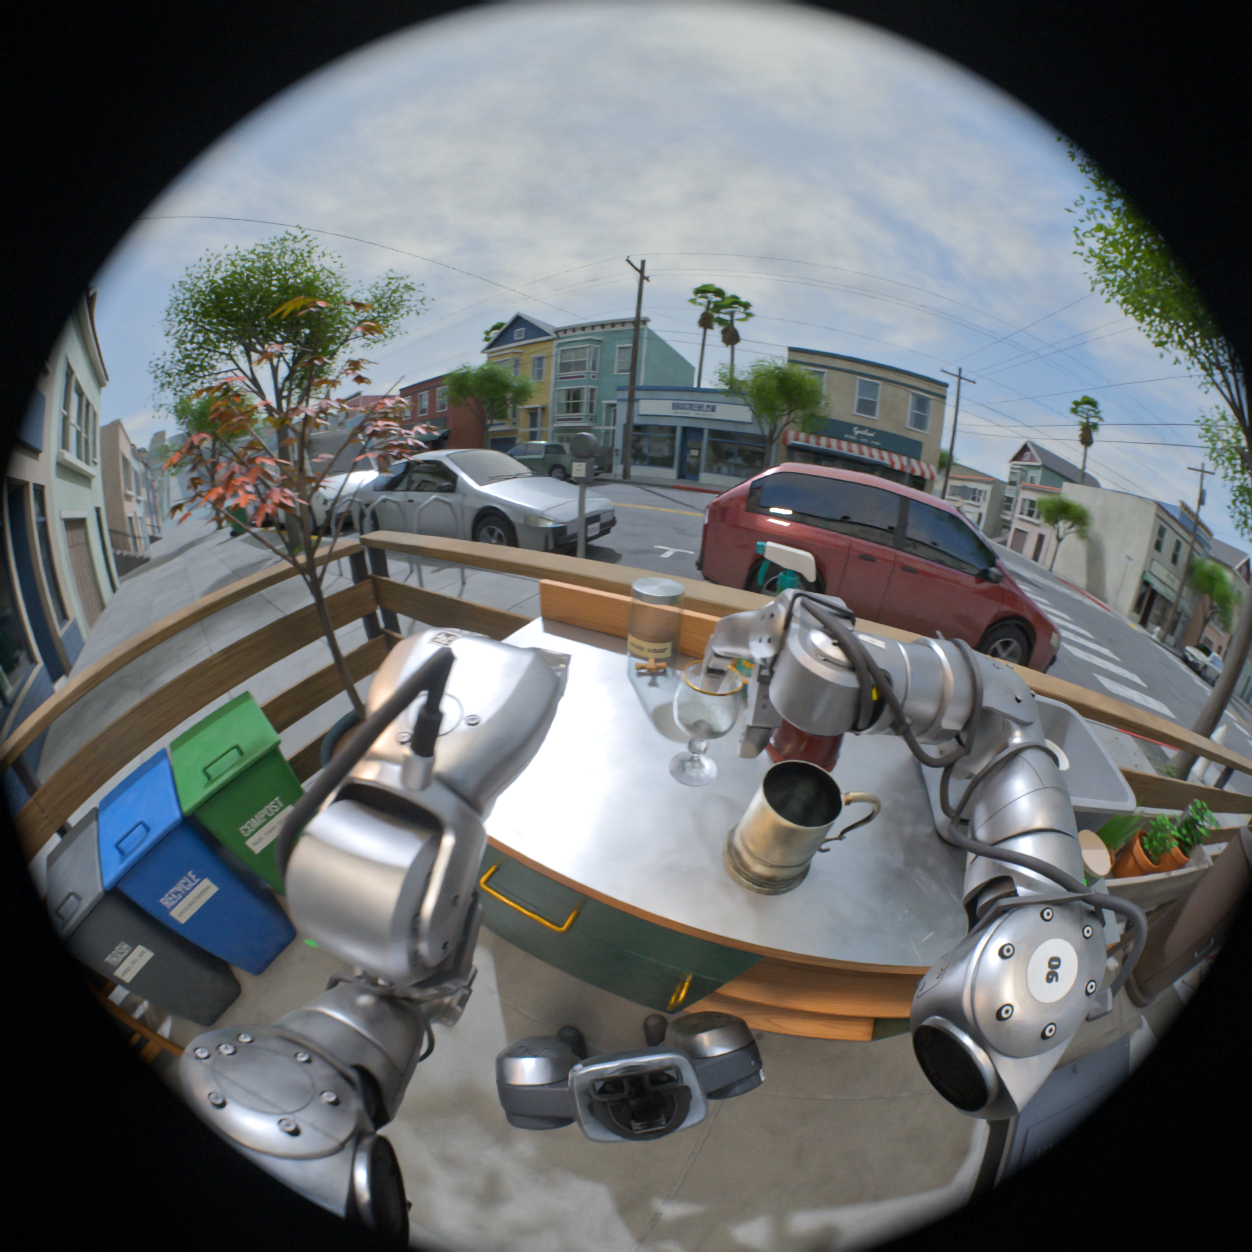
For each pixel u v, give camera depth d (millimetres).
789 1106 366
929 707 165
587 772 466
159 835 240
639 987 532
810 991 442
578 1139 298
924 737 174
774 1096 406
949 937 228
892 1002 375
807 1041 551
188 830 337
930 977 84
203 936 258
